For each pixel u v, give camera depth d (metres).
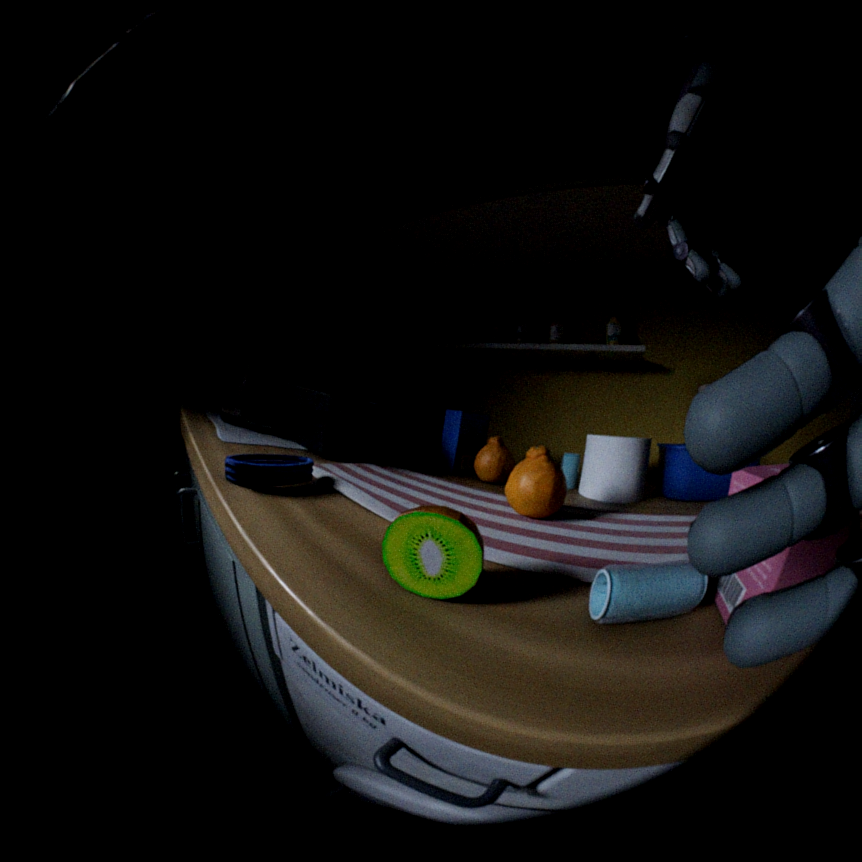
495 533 0.206
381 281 0.972
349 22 0.492
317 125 1.108
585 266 0.661
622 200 0.407
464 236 0.647
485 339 0.770
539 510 0.235
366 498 0.237
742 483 0.081
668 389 0.494
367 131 1.187
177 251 1.093
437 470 0.463
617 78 0.408
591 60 0.575
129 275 0.800
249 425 0.429
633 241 0.508
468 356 0.772
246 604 0.134
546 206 0.488
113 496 0.485
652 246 0.498
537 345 0.592
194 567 0.263
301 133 1.150
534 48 0.603
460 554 0.111
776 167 0.309
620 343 0.525
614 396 0.559
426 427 0.785
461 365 0.785
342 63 0.721
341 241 0.732
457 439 0.457
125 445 0.638
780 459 0.271
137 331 0.900
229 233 1.424
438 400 0.790
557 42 0.541
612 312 0.554
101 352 0.656
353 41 0.603
